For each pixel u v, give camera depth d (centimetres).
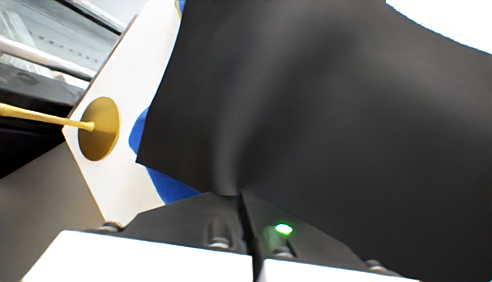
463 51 19.7
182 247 6.5
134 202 26.9
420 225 15.0
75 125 28.4
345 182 16.0
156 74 28.0
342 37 18.2
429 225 14.9
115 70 31.3
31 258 27.8
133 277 5.3
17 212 30.4
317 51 17.1
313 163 16.2
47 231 29.0
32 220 29.8
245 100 13.7
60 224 29.2
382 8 20.7
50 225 29.3
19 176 32.6
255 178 14.3
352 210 15.6
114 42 87.7
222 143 12.5
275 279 6.0
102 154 29.6
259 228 8.7
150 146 21.3
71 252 5.4
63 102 36.2
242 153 13.0
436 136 15.7
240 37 16.3
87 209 29.8
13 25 63.1
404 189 15.5
